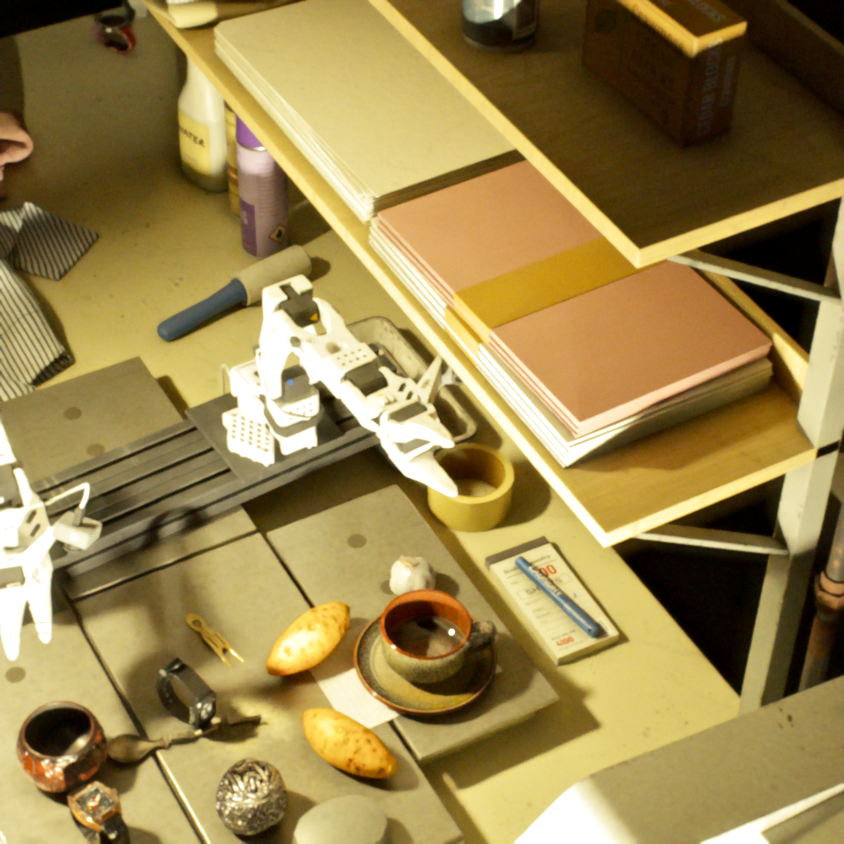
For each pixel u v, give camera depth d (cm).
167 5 221.0
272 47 208.8
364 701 201.6
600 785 164.2
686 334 174.2
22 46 299.8
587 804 163.3
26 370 242.9
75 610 210.8
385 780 194.5
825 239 383.1
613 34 154.6
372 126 198.4
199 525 219.6
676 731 205.8
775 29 159.7
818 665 183.7
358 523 220.2
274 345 203.0
